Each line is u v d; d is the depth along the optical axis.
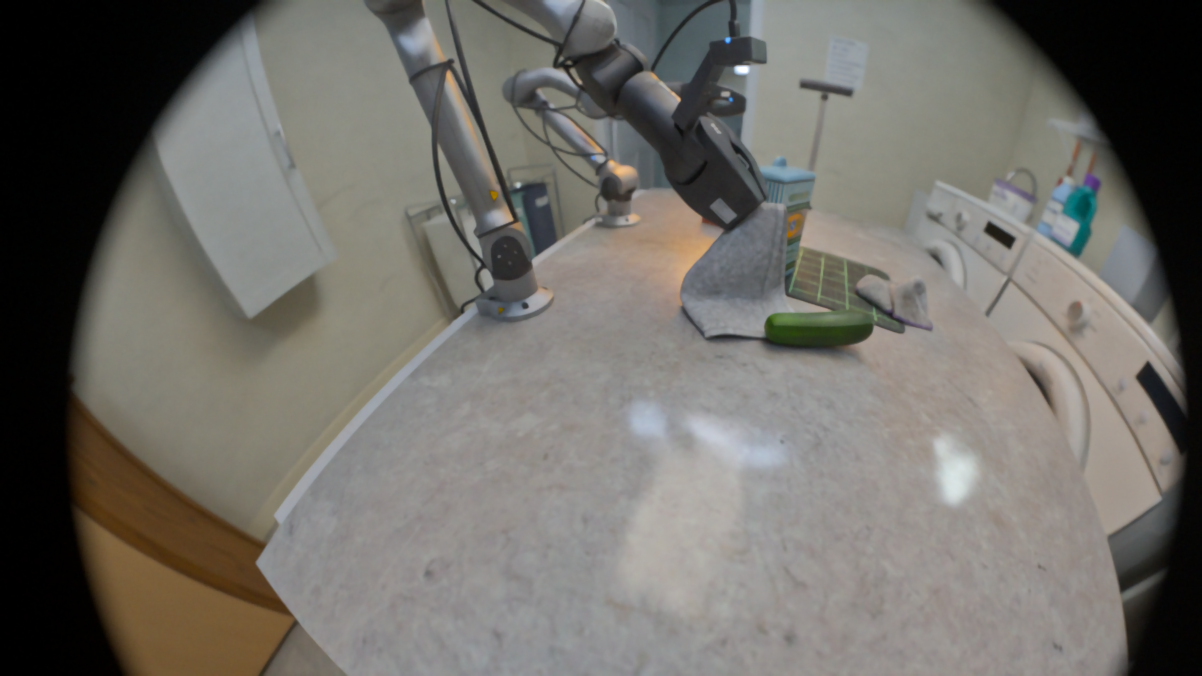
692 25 1.860
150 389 0.445
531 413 0.318
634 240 0.641
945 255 0.735
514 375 0.359
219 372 0.704
